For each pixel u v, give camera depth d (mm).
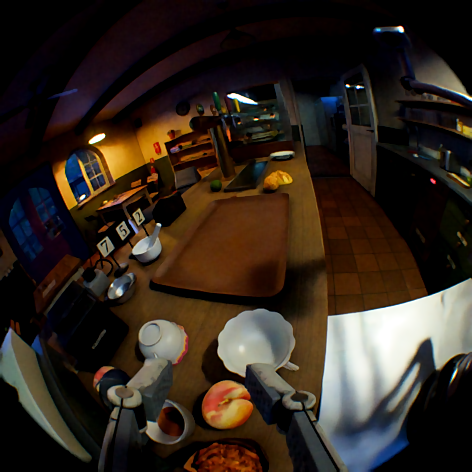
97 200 3035
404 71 111
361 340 238
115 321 274
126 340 284
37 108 617
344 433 96
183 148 3498
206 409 140
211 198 840
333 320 300
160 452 83
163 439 90
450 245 506
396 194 1371
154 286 416
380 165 1672
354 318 283
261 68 2227
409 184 1057
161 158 4087
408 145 1367
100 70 951
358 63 1456
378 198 2085
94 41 357
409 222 1173
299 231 461
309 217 504
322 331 229
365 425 89
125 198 2677
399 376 131
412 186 1005
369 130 1618
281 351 209
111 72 1147
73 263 1104
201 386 197
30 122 569
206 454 68
